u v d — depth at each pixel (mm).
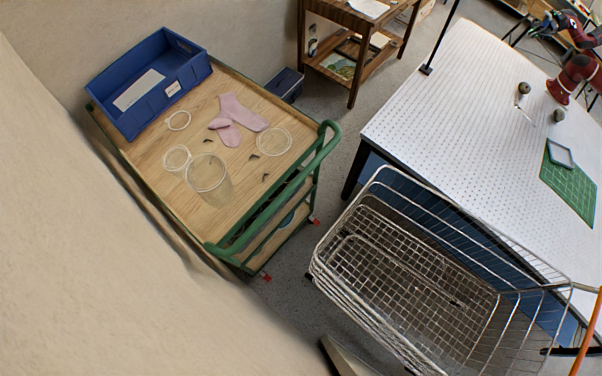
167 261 543
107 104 905
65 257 205
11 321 89
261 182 783
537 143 1049
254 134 850
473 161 1002
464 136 1051
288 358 602
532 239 862
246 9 1304
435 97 1135
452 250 1328
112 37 844
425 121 1077
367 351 1334
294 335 1068
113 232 392
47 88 732
